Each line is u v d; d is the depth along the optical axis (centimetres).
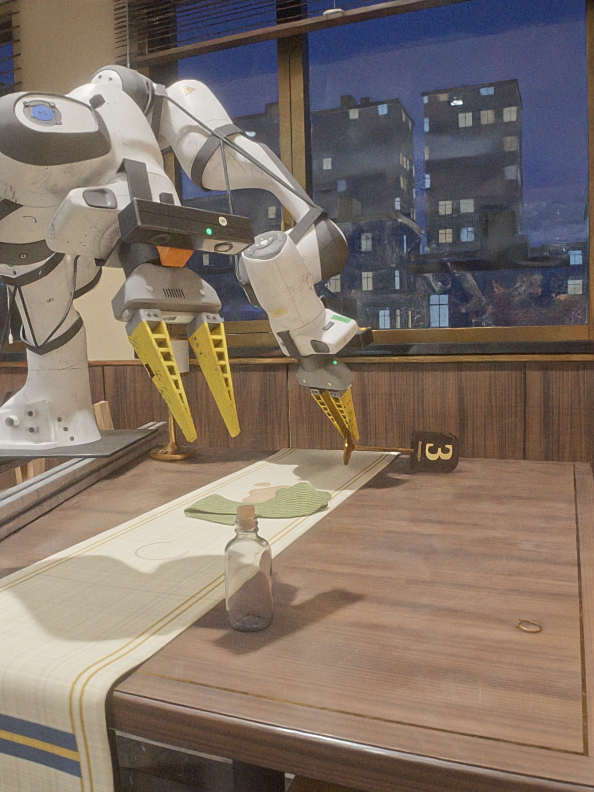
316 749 39.6
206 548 75.3
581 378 159.5
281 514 87.0
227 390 59.4
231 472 116.7
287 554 72.8
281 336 101.0
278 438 191.6
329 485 104.3
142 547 76.2
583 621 53.5
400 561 69.5
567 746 37.3
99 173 60.7
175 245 57.6
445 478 107.1
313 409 186.6
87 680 46.0
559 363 161.0
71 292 126.1
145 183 59.8
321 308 100.9
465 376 169.9
